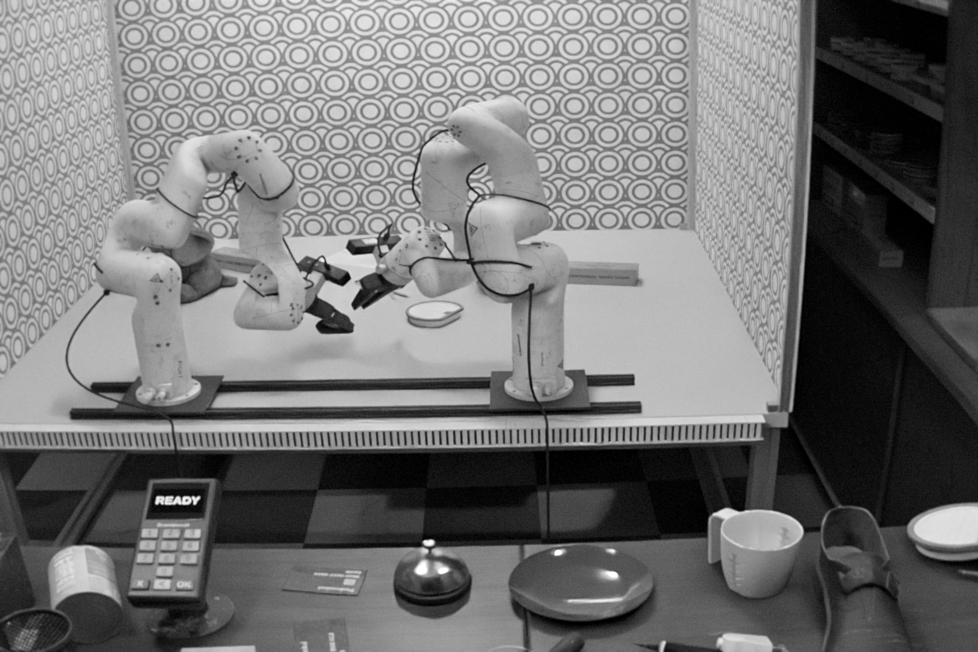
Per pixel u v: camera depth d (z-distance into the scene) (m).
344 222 3.316
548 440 2.095
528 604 1.234
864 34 3.131
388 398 2.261
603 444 2.141
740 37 2.463
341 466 3.415
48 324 2.674
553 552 1.331
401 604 1.261
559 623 1.218
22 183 2.525
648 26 3.071
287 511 3.166
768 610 1.221
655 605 1.242
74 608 1.165
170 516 1.215
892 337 2.489
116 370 2.428
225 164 2.149
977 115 2.234
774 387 2.251
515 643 1.186
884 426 2.556
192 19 3.080
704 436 2.132
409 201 3.287
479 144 2.029
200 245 2.812
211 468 3.415
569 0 3.047
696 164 3.197
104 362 2.472
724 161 2.752
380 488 3.284
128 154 3.221
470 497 3.221
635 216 3.293
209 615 1.229
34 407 2.252
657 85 3.138
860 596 1.124
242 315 2.273
